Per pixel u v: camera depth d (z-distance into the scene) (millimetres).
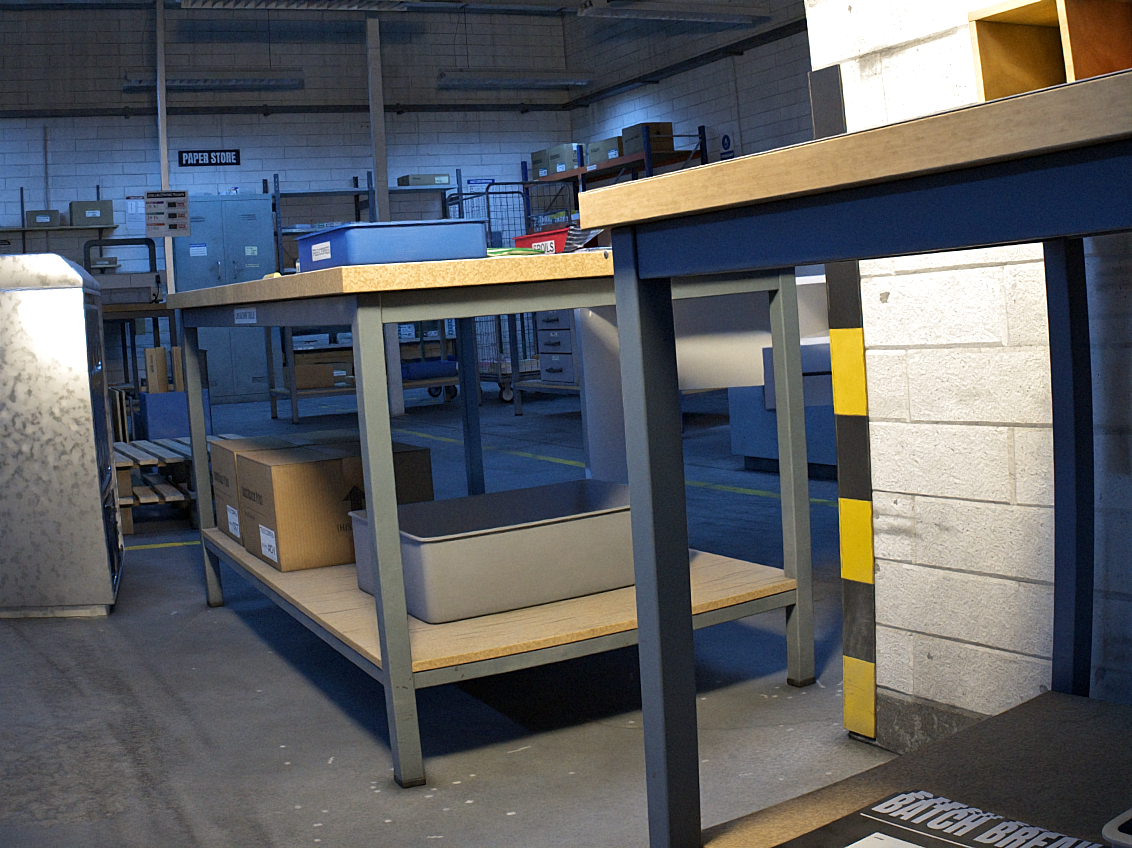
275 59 11945
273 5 8086
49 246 10793
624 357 1172
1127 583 1399
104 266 10747
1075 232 697
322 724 2202
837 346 1943
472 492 3571
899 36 1806
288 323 2303
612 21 12440
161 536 4304
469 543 2175
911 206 829
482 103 12846
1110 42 1315
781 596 2213
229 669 2588
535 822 1688
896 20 1811
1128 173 658
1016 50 1441
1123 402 1427
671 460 1148
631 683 2363
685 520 1147
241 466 2874
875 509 1863
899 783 1204
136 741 2075
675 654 1127
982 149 736
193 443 3237
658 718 1120
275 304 2383
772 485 4610
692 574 2372
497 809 1750
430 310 1983
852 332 1910
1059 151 709
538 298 2067
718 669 2396
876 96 1858
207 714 2258
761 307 3619
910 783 1198
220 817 1721
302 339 11295
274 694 2400
